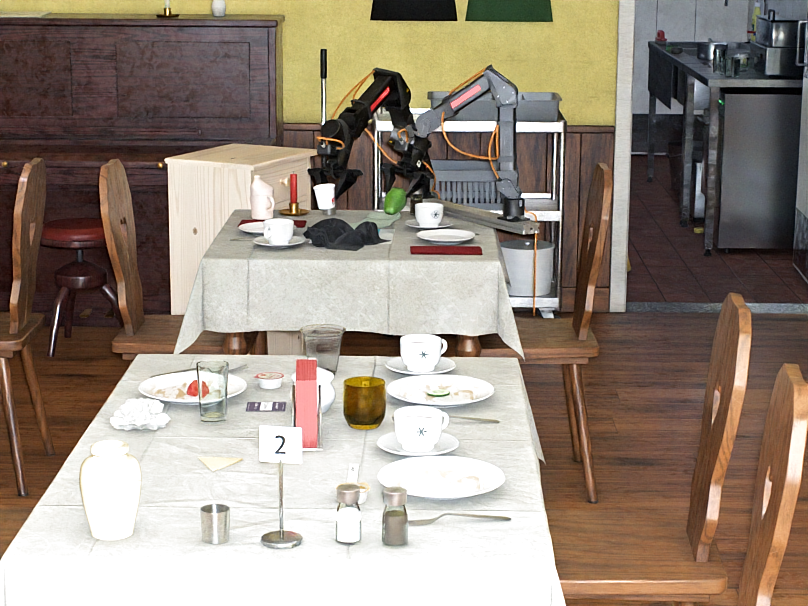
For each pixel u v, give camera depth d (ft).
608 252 24.553
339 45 24.043
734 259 28.569
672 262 28.294
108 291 22.234
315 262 15.656
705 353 22.505
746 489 17.234
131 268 17.108
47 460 17.998
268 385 11.434
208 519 8.617
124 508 8.654
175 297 20.091
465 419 10.796
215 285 15.702
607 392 20.661
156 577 8.456
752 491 17.176
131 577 8.464
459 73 24.099
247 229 16.912
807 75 26.837
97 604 8.480
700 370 21.674
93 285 22.029
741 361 10.619
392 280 15.646
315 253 15.943
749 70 29.656
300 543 8.651
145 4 23.966
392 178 17.048
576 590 10.822
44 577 8.469
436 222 17.076
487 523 8.973
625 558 11.173
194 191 19.694
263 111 23.077
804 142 27.018
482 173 22.911
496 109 22.733
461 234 16.687
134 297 17.105
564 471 17.750
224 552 8.547
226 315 15.730
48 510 9.125
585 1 23.856
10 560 8.475
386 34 24.000
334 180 24.395
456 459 9.796
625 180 24.339
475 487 9.432
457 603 8.439
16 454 16.868
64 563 8.467
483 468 9.671
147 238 23.458
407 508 9.190
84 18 22.768
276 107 23.041
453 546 8.647
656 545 11.405
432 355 11.721
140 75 22.981
